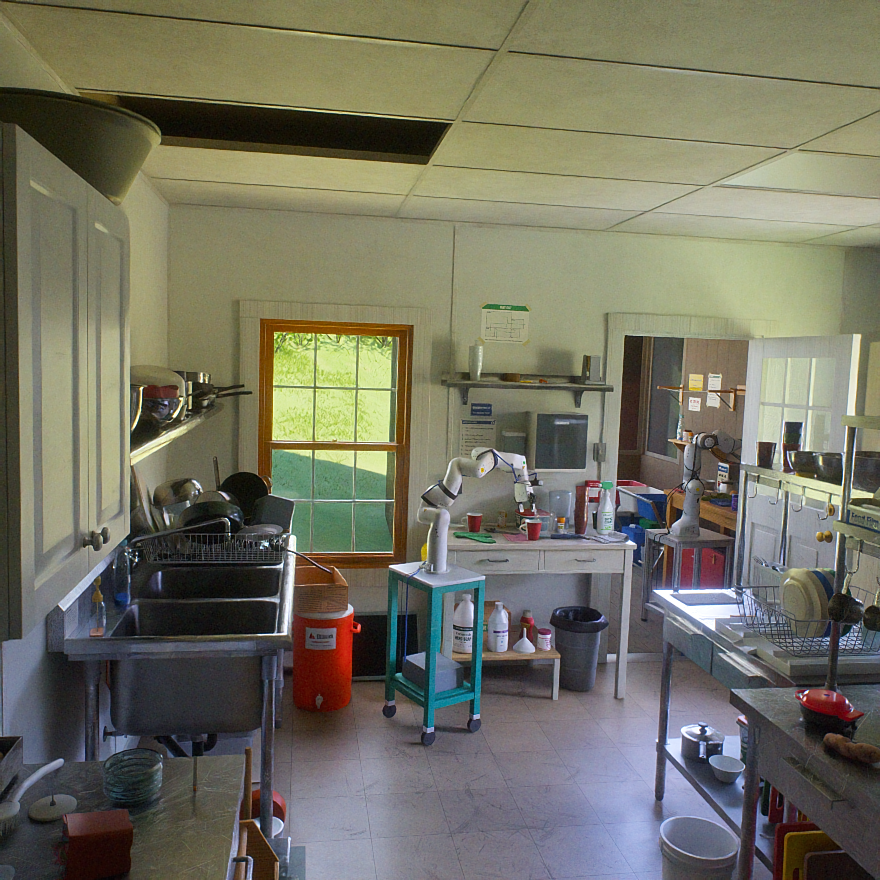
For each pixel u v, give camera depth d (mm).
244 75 2303
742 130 2660
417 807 3233
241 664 2516
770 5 1756
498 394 4654
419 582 3769
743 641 2700
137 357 3563
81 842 1320
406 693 3883
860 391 5025
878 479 2475
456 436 4638
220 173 3541
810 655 2575
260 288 4385
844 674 2453
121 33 2032
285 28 1967
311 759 3593
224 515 3315
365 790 3348
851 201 3666
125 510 1900
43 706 2341
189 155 3242
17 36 2018
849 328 4972
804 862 2066
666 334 4811
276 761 3564
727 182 3403
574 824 3151
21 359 1182
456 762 3611
